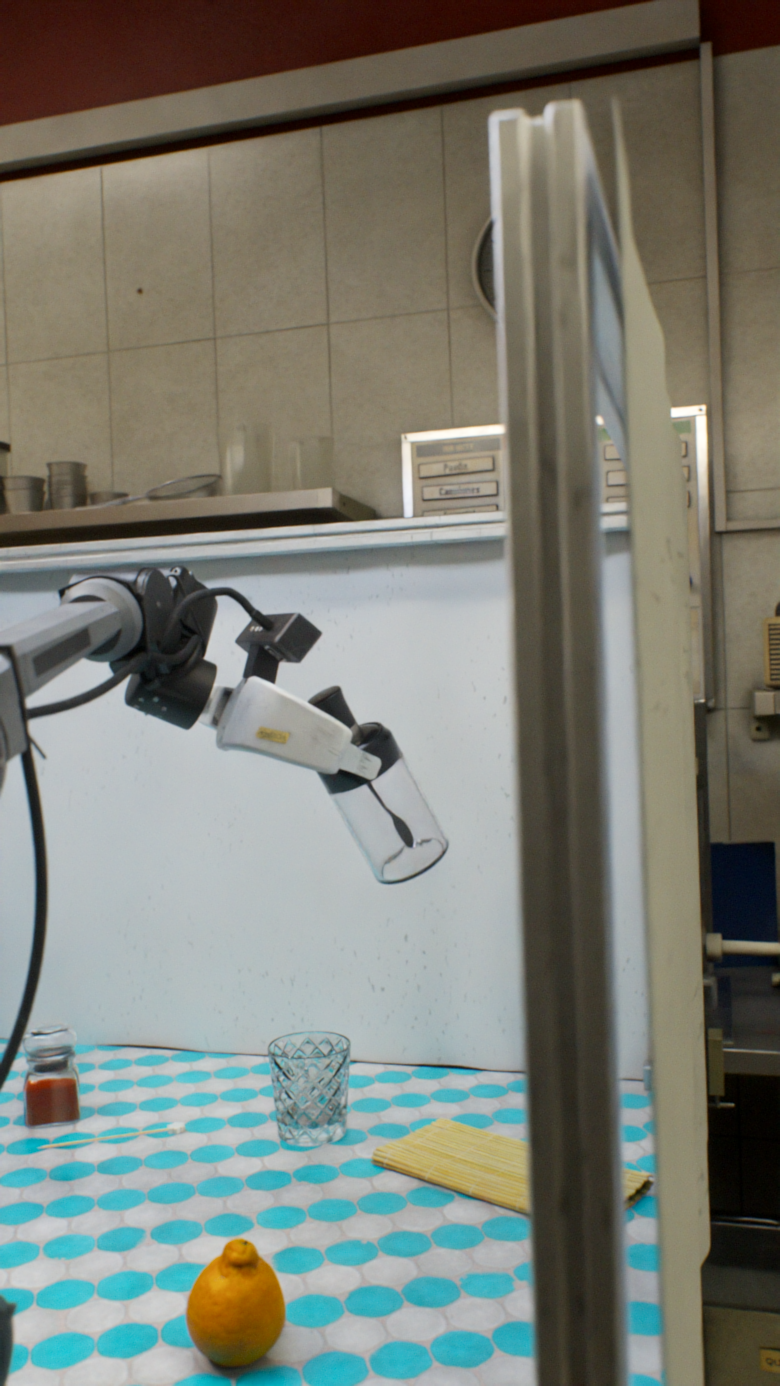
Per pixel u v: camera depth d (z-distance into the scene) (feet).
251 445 7.185
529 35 6.967
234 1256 2.586
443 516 4.341
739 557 6.823
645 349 1.771
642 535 1.635
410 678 4.508
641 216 6.937
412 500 7.307
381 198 7.385
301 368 7.562
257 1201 3.397
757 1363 5.235
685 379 6.888
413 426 7.360
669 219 6.892
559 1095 1.266
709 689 6.820
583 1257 1.268
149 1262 3.060
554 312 1.236
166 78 7.810
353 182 7.434
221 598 4.741
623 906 4.297
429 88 7.182
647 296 1.844
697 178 6.842
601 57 6.889
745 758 6.840
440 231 7.282
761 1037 5.206
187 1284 2.941
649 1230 3.140
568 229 1.226
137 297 7.880
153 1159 3.724
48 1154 3.794
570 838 1.262
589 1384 1.251
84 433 8.017
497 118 1.245
